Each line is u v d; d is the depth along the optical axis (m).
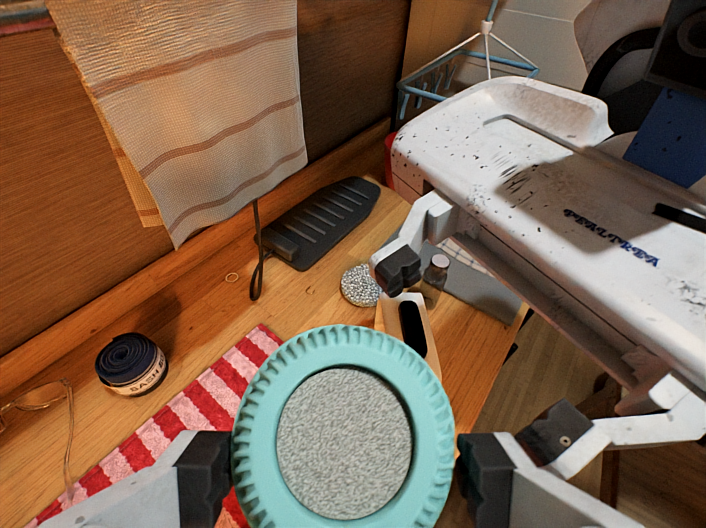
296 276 0.554
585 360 1.399
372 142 0.842
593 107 0.137
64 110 0.344
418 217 0.145
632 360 0.111
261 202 0.616
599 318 0.119
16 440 0.379
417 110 0.842
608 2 0.144
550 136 0.149
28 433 0.384
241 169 0.249
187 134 0.201
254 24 0.205
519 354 1.407
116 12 0.150
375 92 0.788
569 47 0.595
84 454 0.372
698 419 0.088
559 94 0.146
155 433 0.385
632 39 0.136
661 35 0.095
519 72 0.663
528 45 0.628
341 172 0.763
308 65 0.581
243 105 0.223
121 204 0.436
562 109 0.145
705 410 0.089
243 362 0.446
